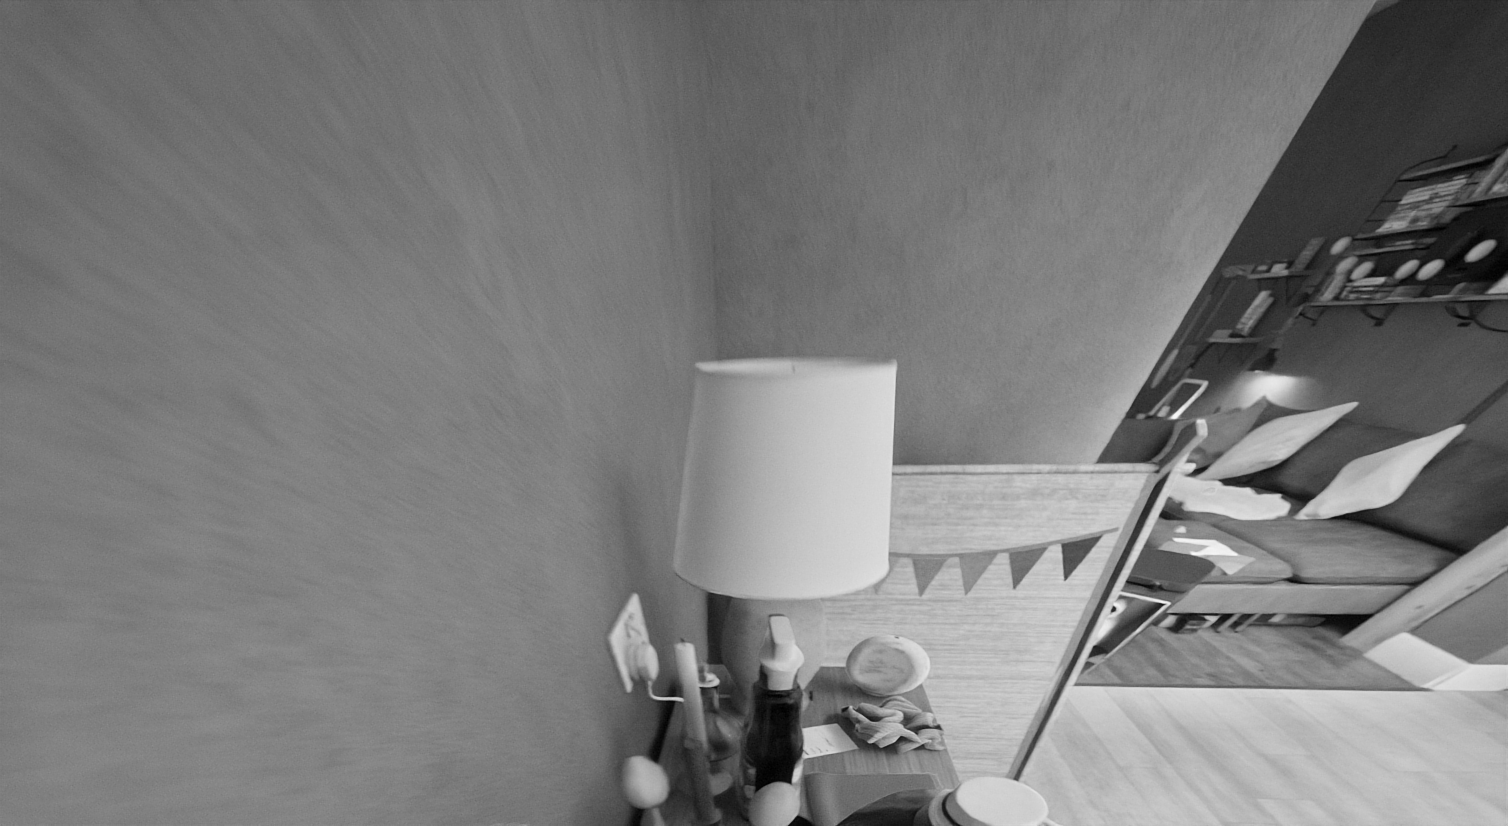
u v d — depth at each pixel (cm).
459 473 23.6
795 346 112.3
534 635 32.2
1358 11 73.7
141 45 11.3
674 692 84.8
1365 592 209.9
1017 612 113.8
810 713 71.0
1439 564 201.1
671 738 67.3
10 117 9.5
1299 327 301.7
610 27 39.2
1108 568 106.4
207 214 12.8
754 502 39.2
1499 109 221.3
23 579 10.0
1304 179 303.7
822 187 91.4
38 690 10.3
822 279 102.3
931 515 102.3
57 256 10.2
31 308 9.9
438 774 23.3
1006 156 87.2
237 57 13.2
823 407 34.1
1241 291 341.4
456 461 23.3
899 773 61.3
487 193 24.5
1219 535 228.9
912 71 80.1
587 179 36.5
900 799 31.6
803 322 108.5
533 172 28.8
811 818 56.0
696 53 72.9
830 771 61.8
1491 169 213.2
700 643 115.3
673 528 75.9
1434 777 161.0
